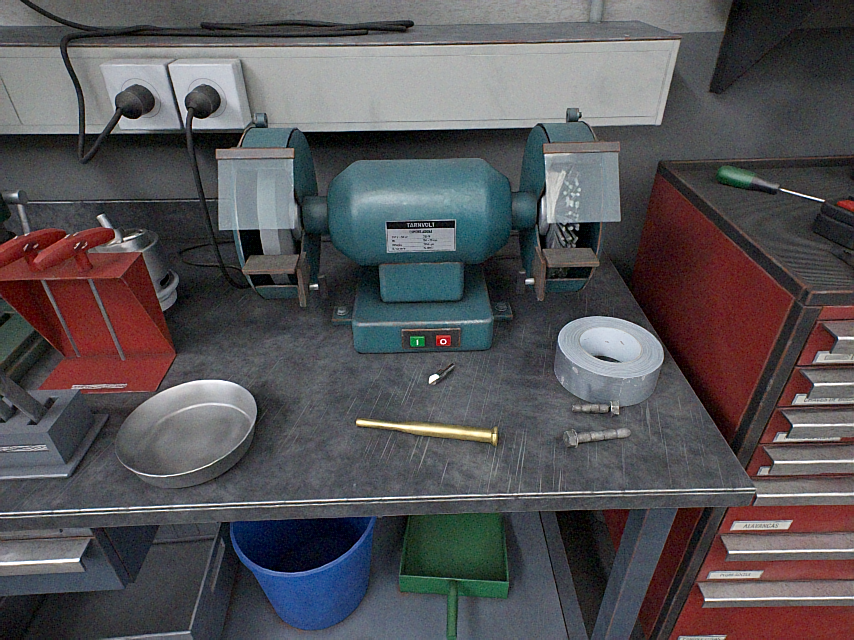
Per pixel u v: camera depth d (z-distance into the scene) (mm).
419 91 798
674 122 1013
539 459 623
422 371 752
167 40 778
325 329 836
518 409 689
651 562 769
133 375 749
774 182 899
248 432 616
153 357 780
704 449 634
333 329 836
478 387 724
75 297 729
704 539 895
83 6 884
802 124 1023
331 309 882
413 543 1282
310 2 888
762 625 1055
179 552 1268
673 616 1030
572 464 616
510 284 941
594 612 1326
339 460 624
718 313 819
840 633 1077
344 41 769
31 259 647
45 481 606
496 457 625
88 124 812
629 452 630
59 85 781
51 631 1132
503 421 672
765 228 805
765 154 1053
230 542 1194
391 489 590
